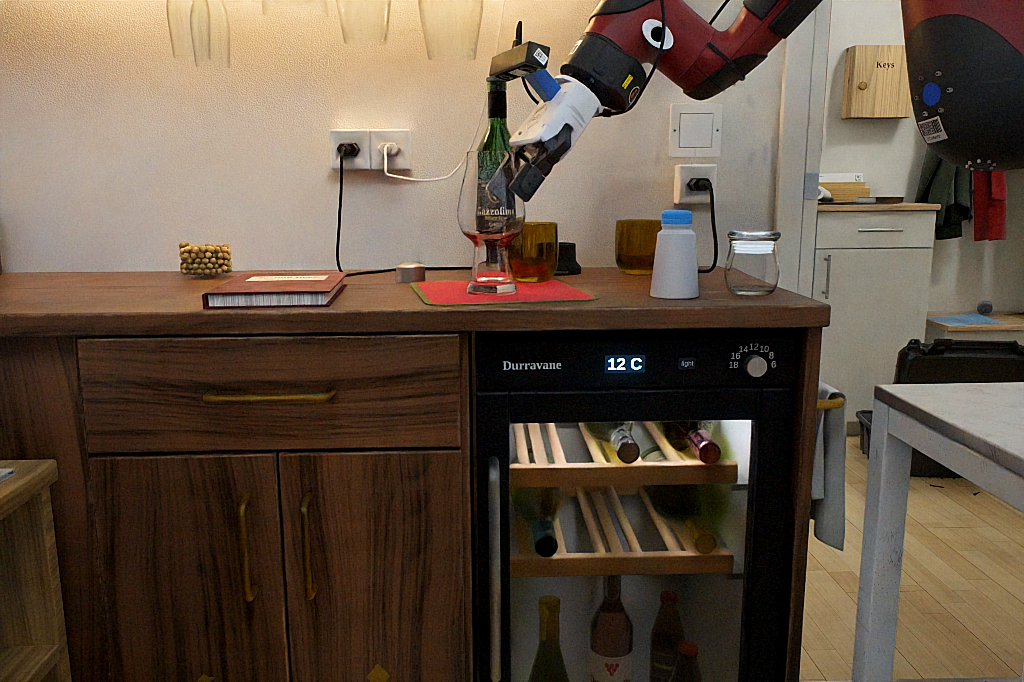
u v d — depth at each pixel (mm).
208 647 1037
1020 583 2123
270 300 982
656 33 1146
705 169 1382
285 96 1367
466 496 1033
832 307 3194
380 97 1373
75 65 1346
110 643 1031
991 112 740
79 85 1352
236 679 1047
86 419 976
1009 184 3489
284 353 969
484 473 1036
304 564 982
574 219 1423
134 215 1395
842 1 3323
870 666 1007
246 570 981
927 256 3169
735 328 1079
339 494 1005
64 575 1035
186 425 982
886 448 953
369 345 971
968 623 1933
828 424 1121
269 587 1025
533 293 1077
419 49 1360
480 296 1052
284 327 962
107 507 998
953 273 3554
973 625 1924
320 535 1014
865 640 1007
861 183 3388
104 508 998
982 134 751
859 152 3441
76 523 1023
